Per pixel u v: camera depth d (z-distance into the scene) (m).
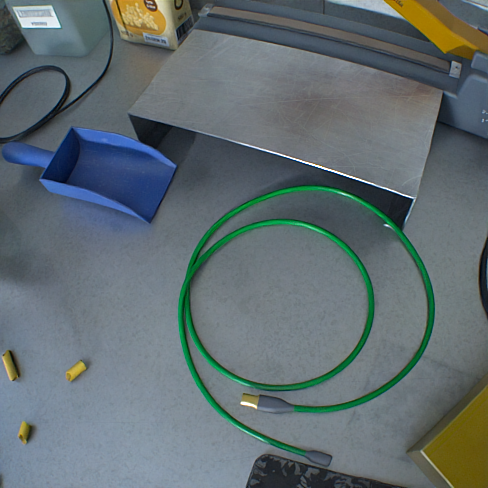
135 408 0.384
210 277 0.434
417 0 0.388
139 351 0.407
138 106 0.462
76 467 0.362
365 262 0.426
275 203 0.463
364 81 0.451
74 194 0.459
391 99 0.437
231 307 0.419
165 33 0.561
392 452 0.347
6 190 0.509
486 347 0.377
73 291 0.440
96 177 0.498
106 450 0.368
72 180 0.500
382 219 0.445
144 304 0.428
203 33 0.509
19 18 0.551
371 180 0.395
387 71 0.462
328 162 0.408
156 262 0.446
